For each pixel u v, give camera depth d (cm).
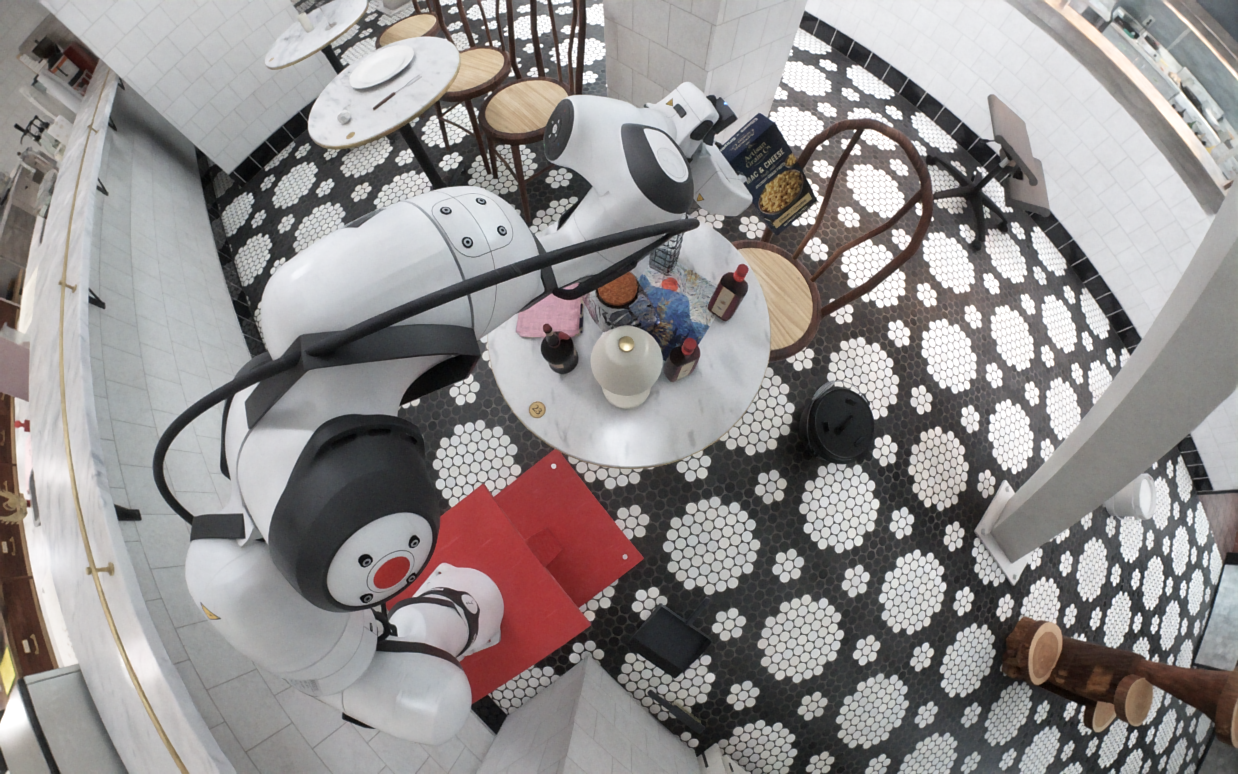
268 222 183.1
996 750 108.3
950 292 163.0
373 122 99.3
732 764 107.8
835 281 164.4
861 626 130.9
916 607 131.0
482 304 23.5
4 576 62.5
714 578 138.1
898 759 113.9
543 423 77.0
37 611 71.6
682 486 146.3
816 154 182.1
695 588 137.5
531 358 80.0
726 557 139.8
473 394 155.8
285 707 60.7
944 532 137.7
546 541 129.0
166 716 30.4
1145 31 127.0
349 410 19.0
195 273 134.1
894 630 129.4
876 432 148.7
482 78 140.5
